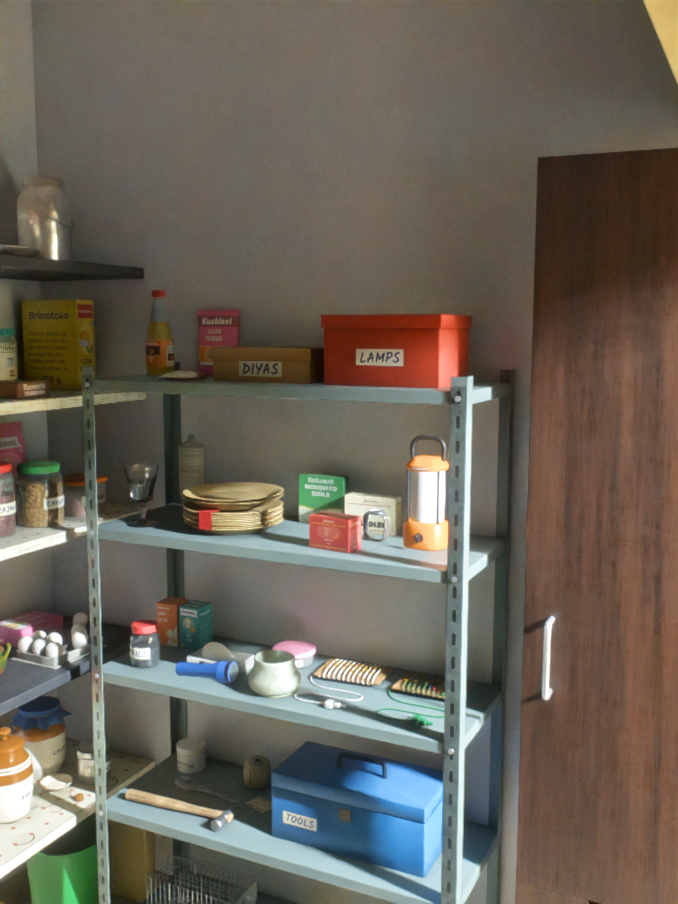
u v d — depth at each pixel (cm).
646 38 192.1
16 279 260.4
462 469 182.4
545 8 200.2
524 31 202.6
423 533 203.1
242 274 240.8
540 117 203.3
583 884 198.1
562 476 189.7
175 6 240.3
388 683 223.1
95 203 258.9
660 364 179.4
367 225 224.0
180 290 249.8
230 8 233.4
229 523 215.4
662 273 177.4
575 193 182.1
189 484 241.1
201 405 251.1
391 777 218.0
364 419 230.3
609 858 195.1
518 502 215.5
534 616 195.5
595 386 184.9
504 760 224.5
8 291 259.2
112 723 278.5
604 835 195.0
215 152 240.1
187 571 259.7
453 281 216.2
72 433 272.2
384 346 194.5
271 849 216.9
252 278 239.6
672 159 174.3
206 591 257.6
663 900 191.5
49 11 258.1
